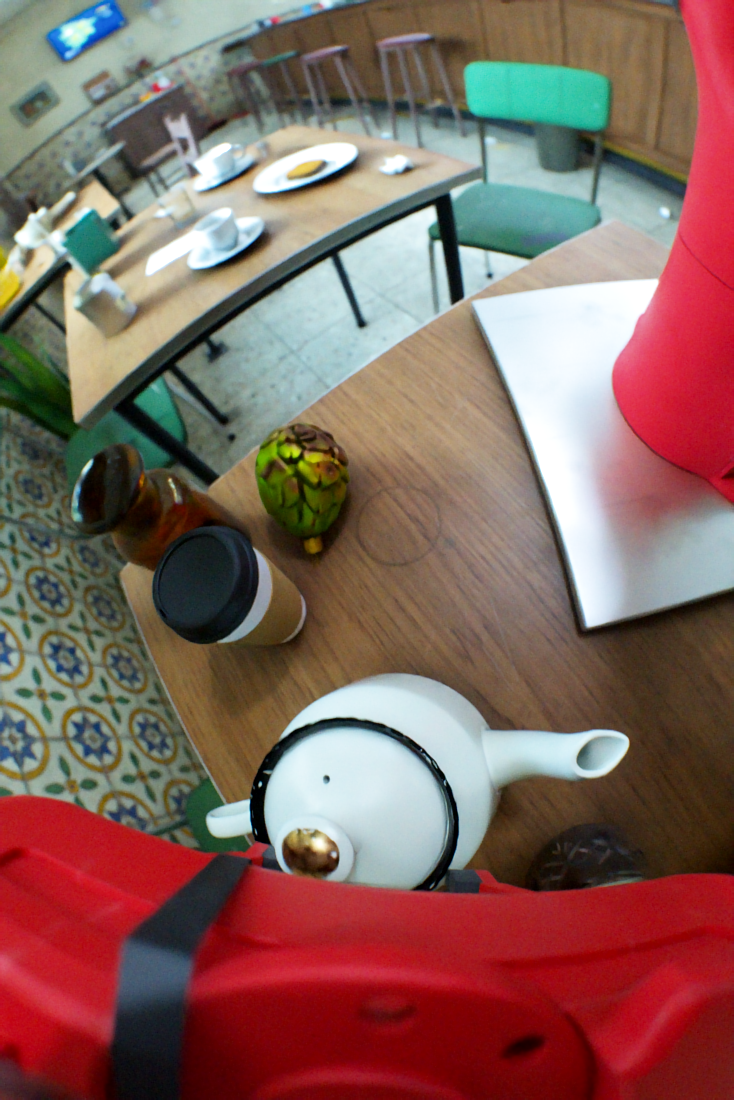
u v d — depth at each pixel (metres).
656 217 1.235
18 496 0.932
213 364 1.515
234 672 0.308
